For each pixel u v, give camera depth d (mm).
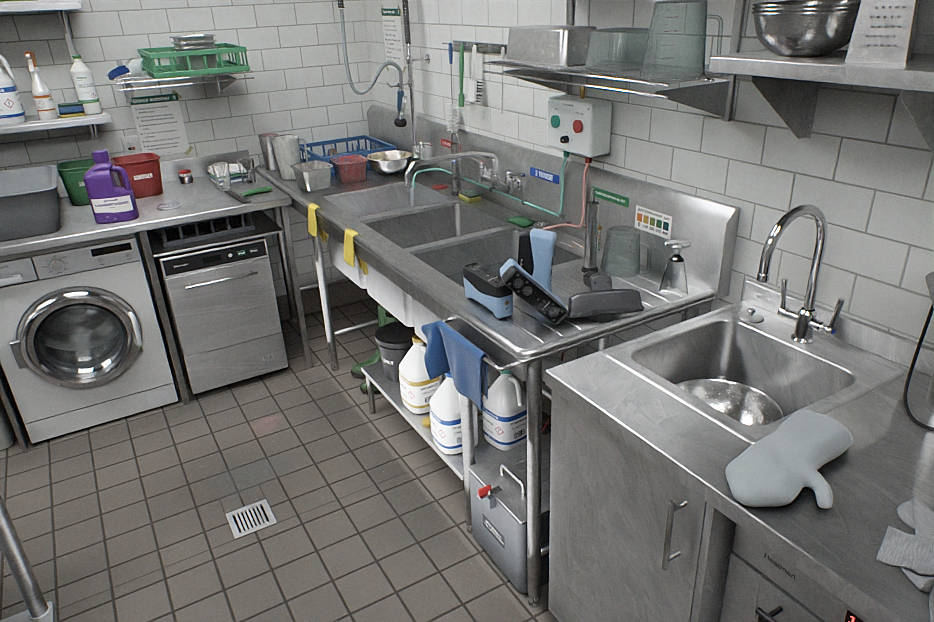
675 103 1979
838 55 1434
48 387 2918
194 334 3130
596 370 1606
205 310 3116
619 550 1572
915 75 1180
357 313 4072
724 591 1402
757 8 1428
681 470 1284
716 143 1889
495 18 2637
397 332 2875
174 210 2964
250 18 3380
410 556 2310
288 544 2384
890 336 1580
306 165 3257
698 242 1965
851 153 1573
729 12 1754
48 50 3020
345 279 4049
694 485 1264
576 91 2337
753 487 1155
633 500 1475
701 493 1253
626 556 1553
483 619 2070
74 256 2787
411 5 3185
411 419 2629
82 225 2815
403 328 2907
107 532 2476
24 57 2986
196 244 3027
